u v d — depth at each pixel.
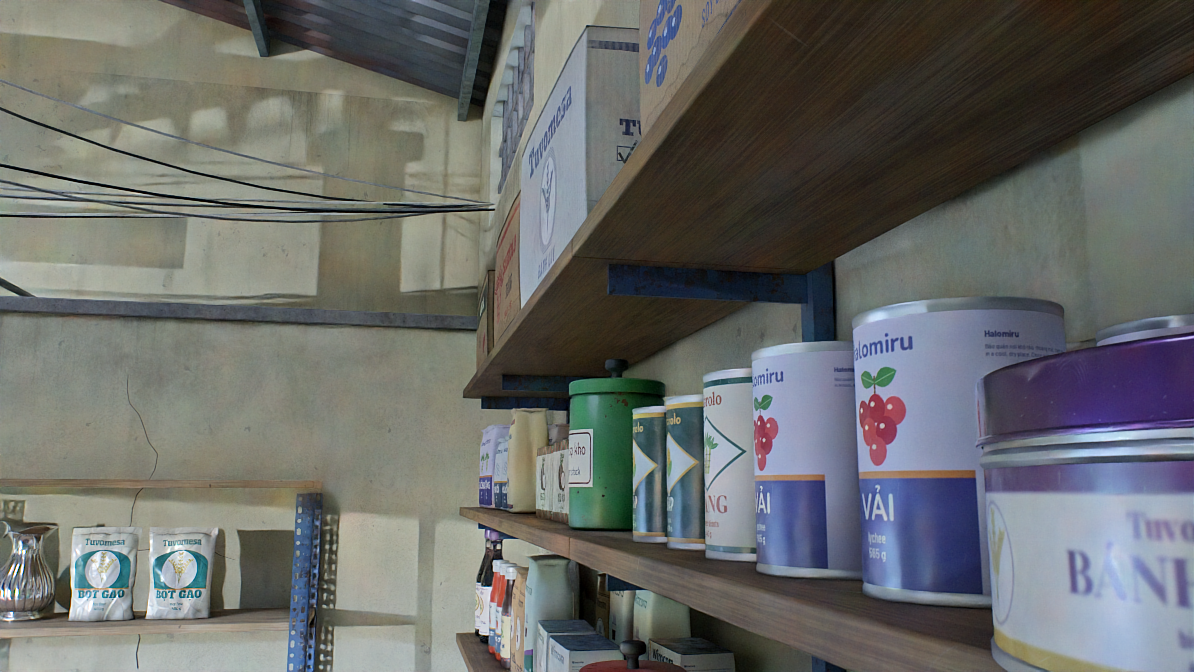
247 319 2.487
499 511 1.791
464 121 5.524
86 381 2.390
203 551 2.211
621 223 0.776
